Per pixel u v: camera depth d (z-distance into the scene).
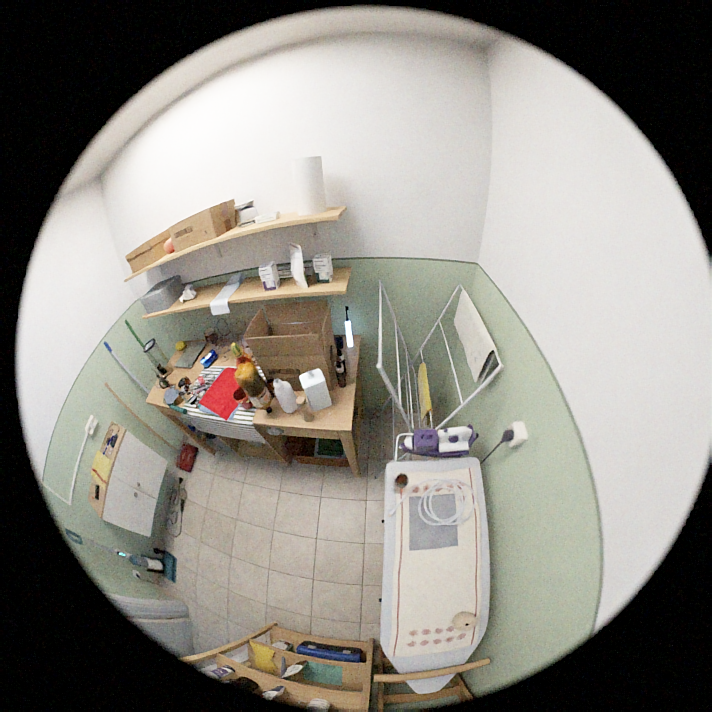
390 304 1.139
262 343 0.826
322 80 0.355
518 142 0.378
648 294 0.152
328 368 0.957
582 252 0.317
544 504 0.414
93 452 0.559
